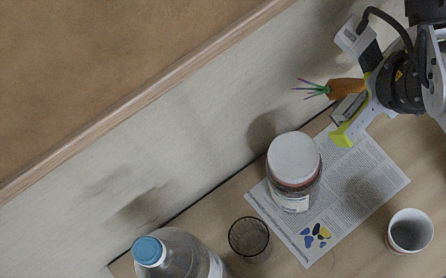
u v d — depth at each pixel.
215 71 0.510
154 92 0.439
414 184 0.790
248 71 0.553
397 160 0.795
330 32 0.598
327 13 0.555
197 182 0.733
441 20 0.382
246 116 0.648
